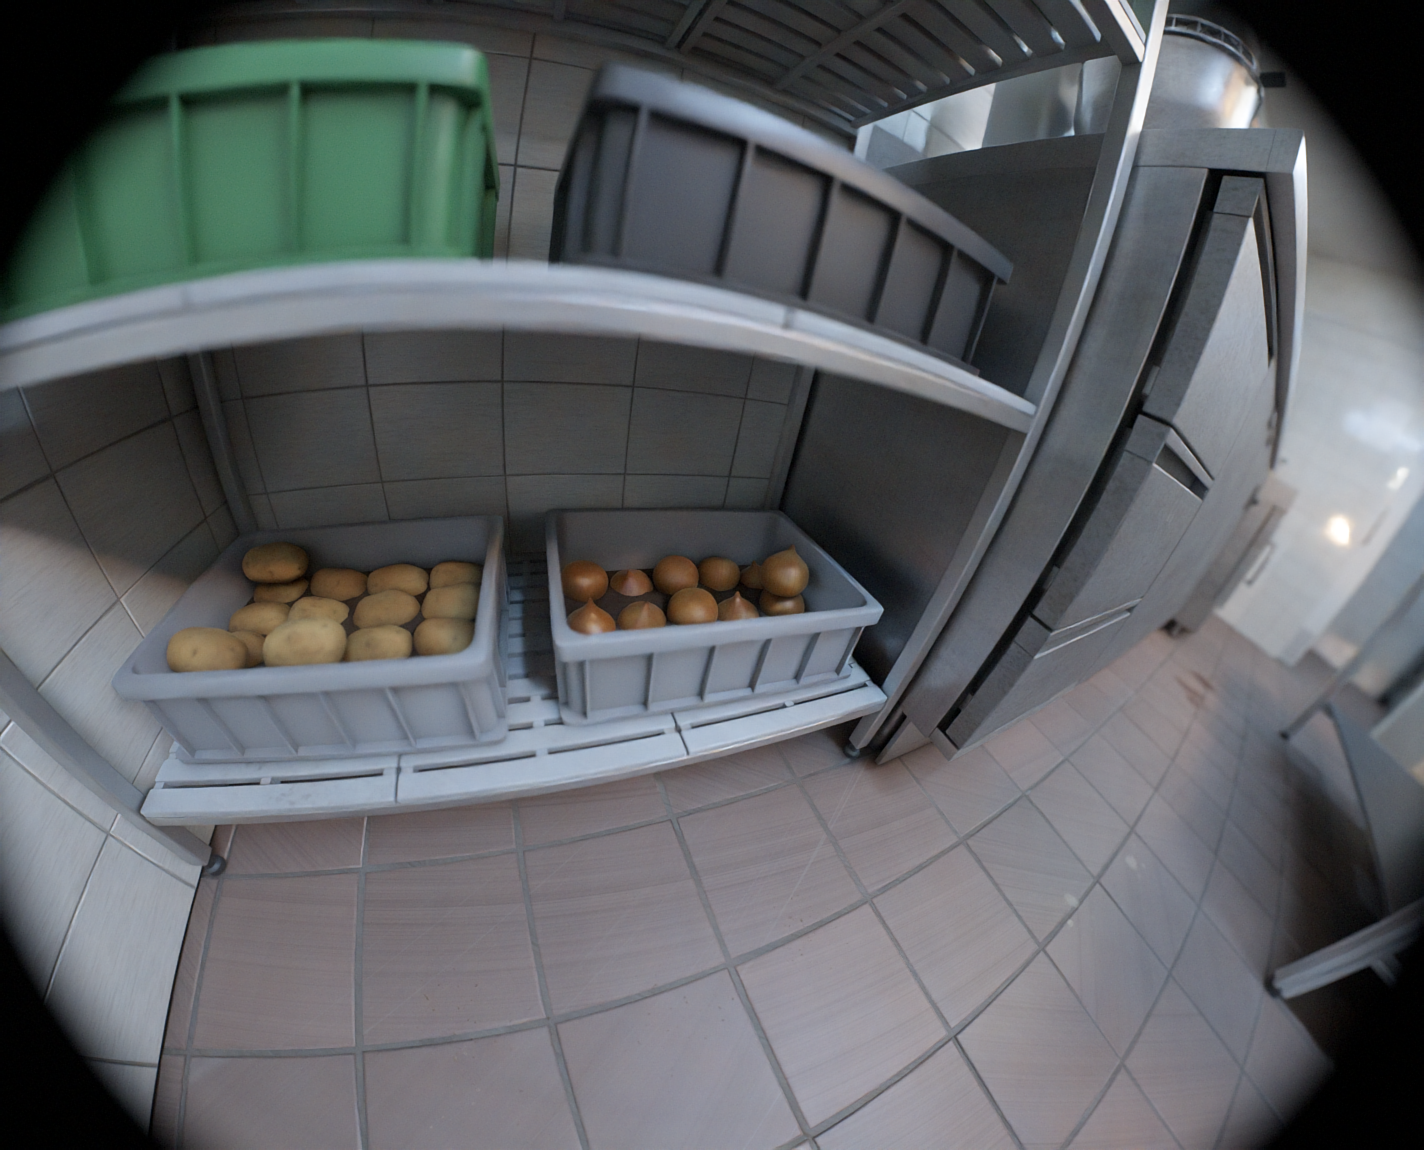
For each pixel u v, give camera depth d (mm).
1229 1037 226
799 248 238
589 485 693
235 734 274
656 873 462
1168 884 460
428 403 511
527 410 579
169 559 310
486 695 373
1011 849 534
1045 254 306
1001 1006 338
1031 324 345
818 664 548
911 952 405
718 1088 270
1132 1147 162
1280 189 110
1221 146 125
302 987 239
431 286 141
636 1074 272
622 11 244
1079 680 685
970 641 478
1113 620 538
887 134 456
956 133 481
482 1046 261
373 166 128
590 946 375
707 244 219
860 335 233
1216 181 170
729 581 674
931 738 542
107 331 74
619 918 408
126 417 224
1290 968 246
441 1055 242
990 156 314
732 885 465
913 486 540
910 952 405
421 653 406
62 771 139
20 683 107
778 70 336
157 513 287
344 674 283
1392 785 379
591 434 642
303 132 99
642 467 711
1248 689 1126
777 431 765
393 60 93
